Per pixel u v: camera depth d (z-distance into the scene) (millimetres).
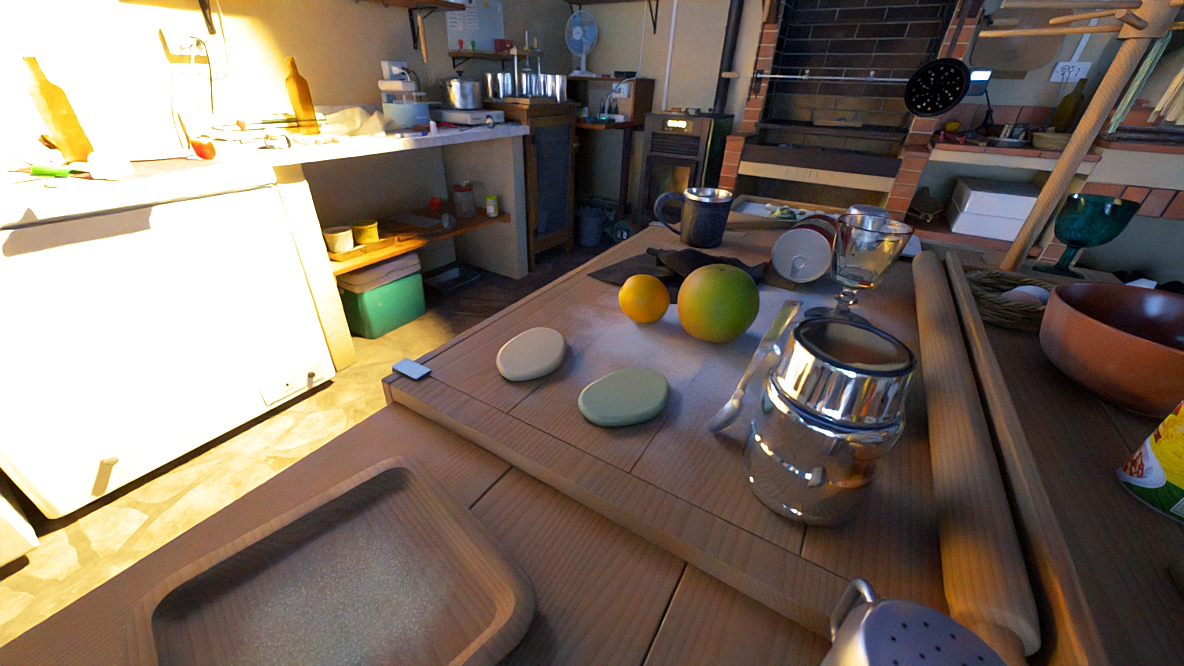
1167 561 337
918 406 458
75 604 289
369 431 436
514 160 2389
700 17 2841
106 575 1091
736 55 2823
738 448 399
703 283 515
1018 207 1984
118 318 1160
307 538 331
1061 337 507
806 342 295
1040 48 2112
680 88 3083
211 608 286
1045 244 1952
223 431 1461
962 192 2199
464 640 274
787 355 307
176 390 1316
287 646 268
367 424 444
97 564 1116
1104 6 630
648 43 3073
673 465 379
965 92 1868
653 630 285
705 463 382
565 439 403
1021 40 2133
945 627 190
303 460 401
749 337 573
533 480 388
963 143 1979
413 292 2199
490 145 2413
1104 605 306
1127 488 395
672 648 276
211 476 1363
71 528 1200
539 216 2714
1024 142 1864
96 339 1136
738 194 2650
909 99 1994
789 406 301
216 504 1276
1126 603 308
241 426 1556
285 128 1700
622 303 574
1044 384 536
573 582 311
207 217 1258
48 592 1054
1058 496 388
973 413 386
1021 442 351
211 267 1301
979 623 248
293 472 389
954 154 1965
